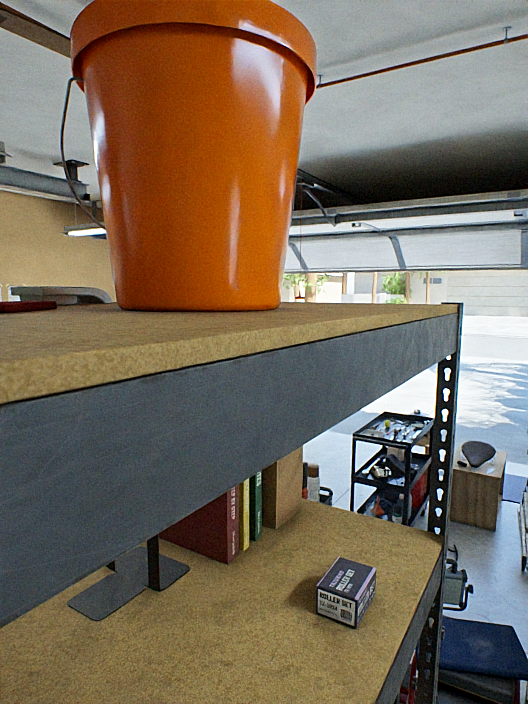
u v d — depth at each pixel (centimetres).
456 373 79.0
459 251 470.2
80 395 15.2
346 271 563.0
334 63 181.2
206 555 78.9
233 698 51.0
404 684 205.7
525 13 146.5
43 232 447.2
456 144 279.5
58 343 17.9
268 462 26.2
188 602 67.1
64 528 15.1
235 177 42.9
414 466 364.5
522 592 284.9
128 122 41.9
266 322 30.6
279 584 71.4
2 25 99.4
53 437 14.5
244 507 79.7
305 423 30.0
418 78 193.2
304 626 62.3
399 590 69.9
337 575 66.3
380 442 314.5
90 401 15.6
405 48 169.3
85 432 15.5
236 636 60.4
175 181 42.1
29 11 146.8
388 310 52.0
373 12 147.4
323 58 177.3
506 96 209.8
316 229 439.7
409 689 184.0
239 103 41.5
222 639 59.9
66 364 14.9
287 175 47.6
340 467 491.2
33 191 300.5
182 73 39.8
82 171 346.8
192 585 71.0
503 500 412.6
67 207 467.1
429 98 213.3
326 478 462.1
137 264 45.2
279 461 86.2
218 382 21.6
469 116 234.6
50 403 14.3
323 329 31.8
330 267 564.1
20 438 13.5
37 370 14.1
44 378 14.3
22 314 40.1
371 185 389.8
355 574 66.6
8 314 40.0
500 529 362.0
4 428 13.1
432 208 320.2
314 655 57.3
